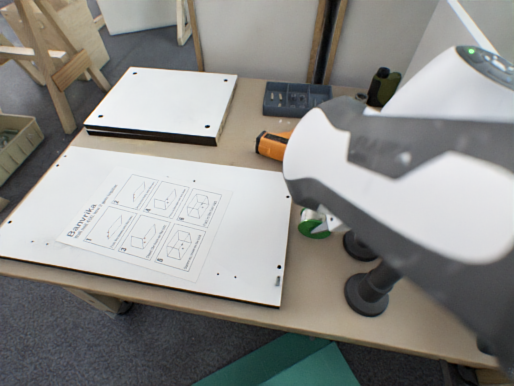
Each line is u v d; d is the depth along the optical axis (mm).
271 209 575
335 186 153
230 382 846
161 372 874
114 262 506
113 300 857
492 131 80
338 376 547
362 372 868
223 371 864
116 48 2256
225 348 914
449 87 217
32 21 1288
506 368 69
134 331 949
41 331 952
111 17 2305
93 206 583
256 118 792
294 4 772
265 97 827
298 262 522
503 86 199
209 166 653
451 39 498
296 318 460
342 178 147
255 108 821
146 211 574
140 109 765
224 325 958
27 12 1261
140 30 2468
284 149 642
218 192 603
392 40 799
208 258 509
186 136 705
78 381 863
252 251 517
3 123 1549
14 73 2022
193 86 833
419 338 439
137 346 920
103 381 862
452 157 89
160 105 775
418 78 247
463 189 81
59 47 1786
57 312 990
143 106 773
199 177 632
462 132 89
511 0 533
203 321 967
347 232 541
